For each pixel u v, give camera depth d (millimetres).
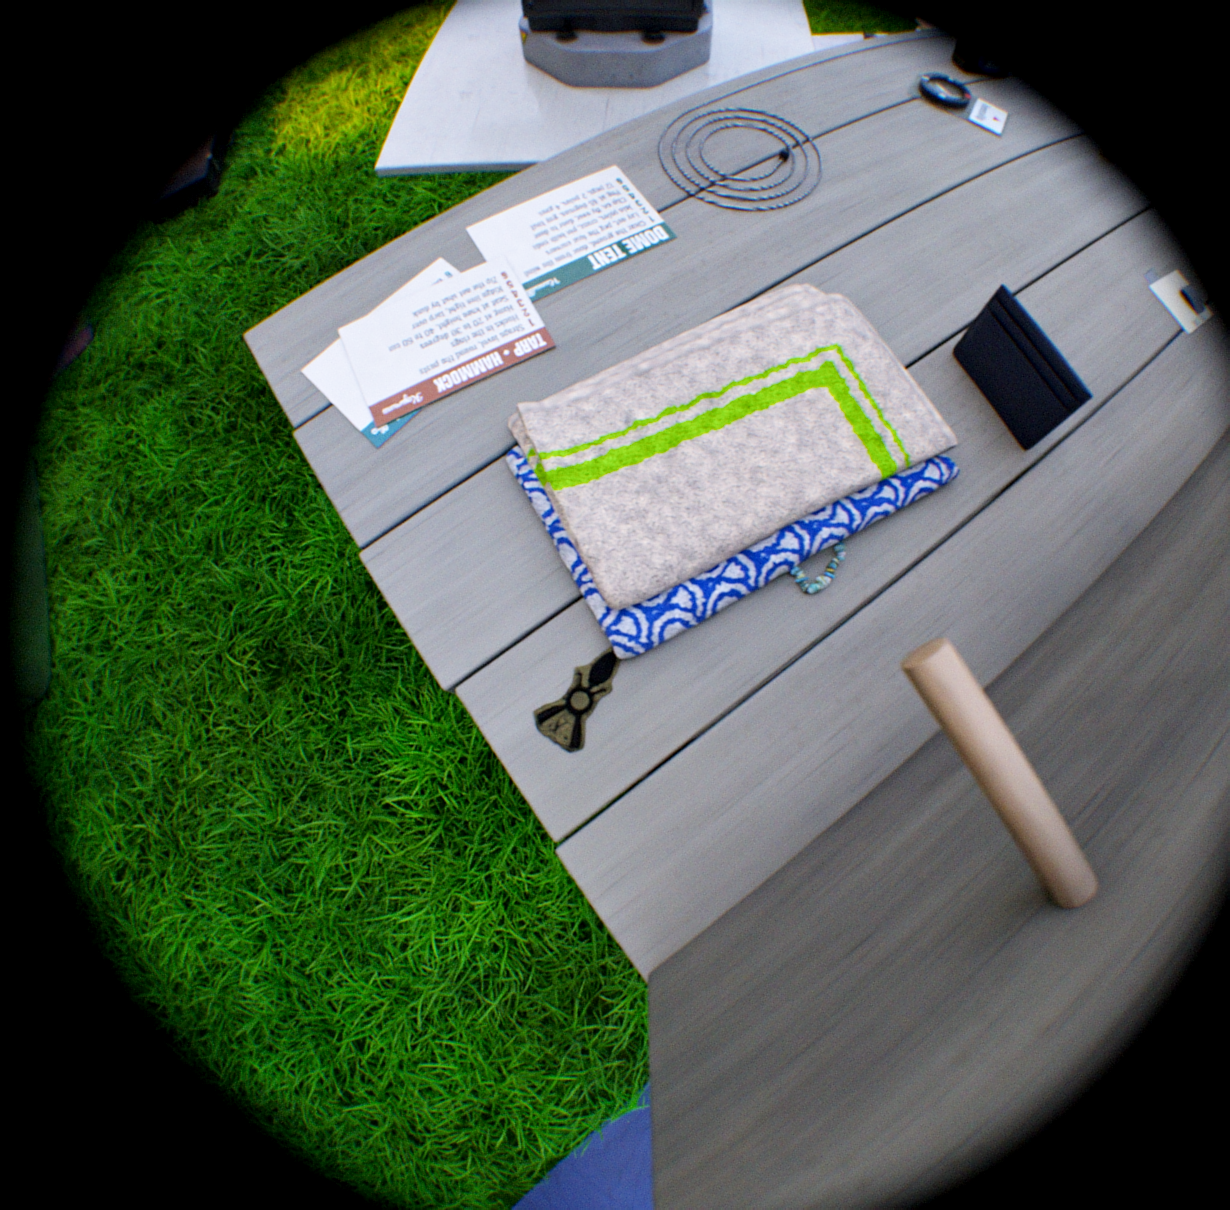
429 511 391
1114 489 402
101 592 1144
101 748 1064
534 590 379
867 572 384
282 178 1448
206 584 1162
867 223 458
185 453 1227
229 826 1043
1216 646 185
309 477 1221
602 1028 984
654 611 358
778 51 601
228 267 1371
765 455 366
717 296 436
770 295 427
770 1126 141
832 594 380
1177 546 304
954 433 410
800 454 366
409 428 406
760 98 498
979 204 469
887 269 446
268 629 1131
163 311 1327
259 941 1006
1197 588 238
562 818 345
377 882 1031
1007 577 384
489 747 1101
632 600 348
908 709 362
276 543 1178
